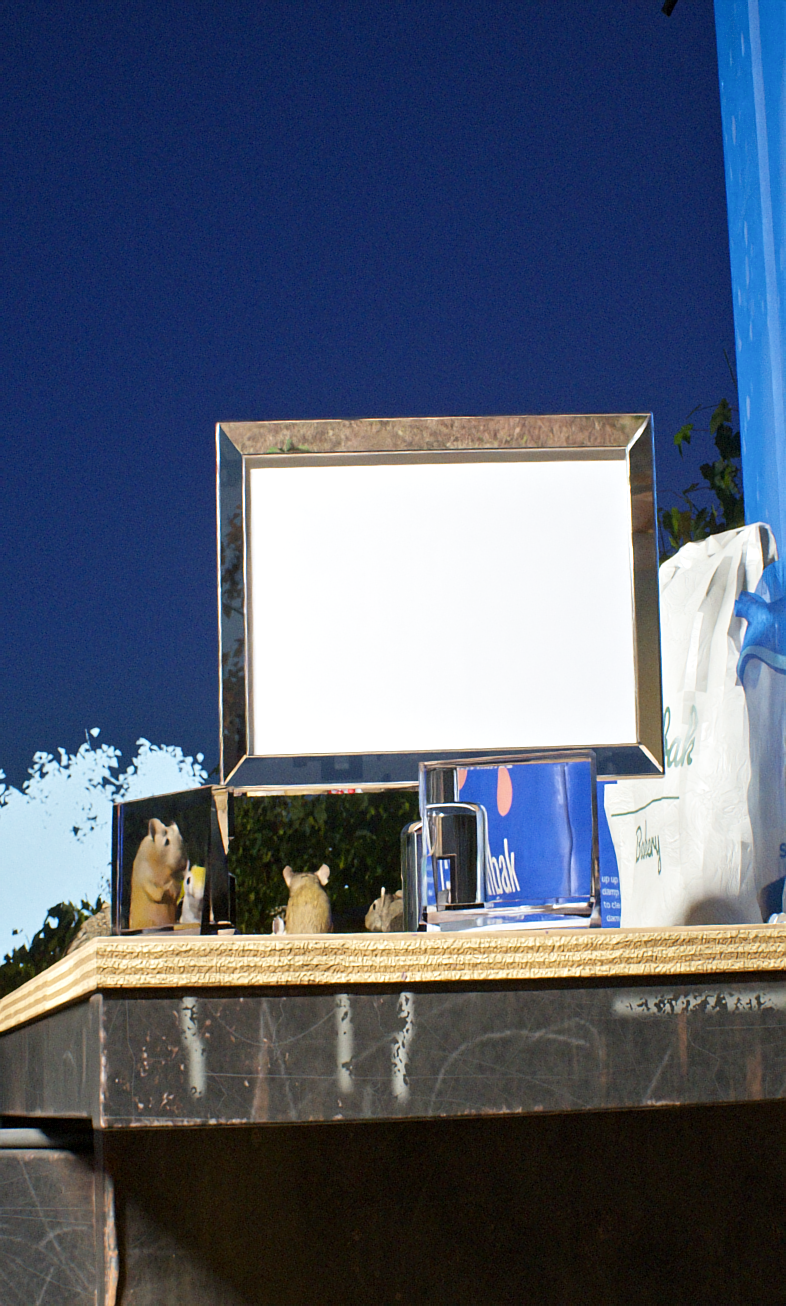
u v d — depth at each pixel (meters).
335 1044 1.070
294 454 1.482
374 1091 1.072
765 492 2.536
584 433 1.493
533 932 1.100
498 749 1.467
